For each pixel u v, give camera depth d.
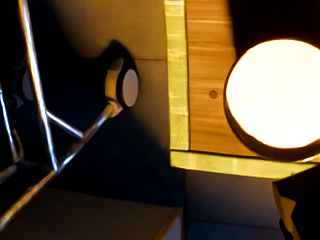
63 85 1.322
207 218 1.234
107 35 1.220
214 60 0.423
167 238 1.071
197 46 0.427
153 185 1.281
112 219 1.134
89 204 1.216
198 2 0.415
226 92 0.365
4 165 1.515
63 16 1.263
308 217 0.054
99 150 1.327
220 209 1.210
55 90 1.338
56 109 1.355
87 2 1.220
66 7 1.252
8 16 1.344
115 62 1.168
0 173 1.068
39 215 1.175
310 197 0.057
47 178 1.036
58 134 1.376
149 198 1.298
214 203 1.213
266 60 0.344
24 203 0.952
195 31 0.424
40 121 1.029
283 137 0.353
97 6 1.211
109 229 1.091
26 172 1.478
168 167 1.245
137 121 1.249
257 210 1.163
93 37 1.240
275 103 0.349
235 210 1.191
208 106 0.437
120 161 1.306
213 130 0.441
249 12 0.398
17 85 1.250
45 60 1.326
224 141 0.439
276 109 0.350
